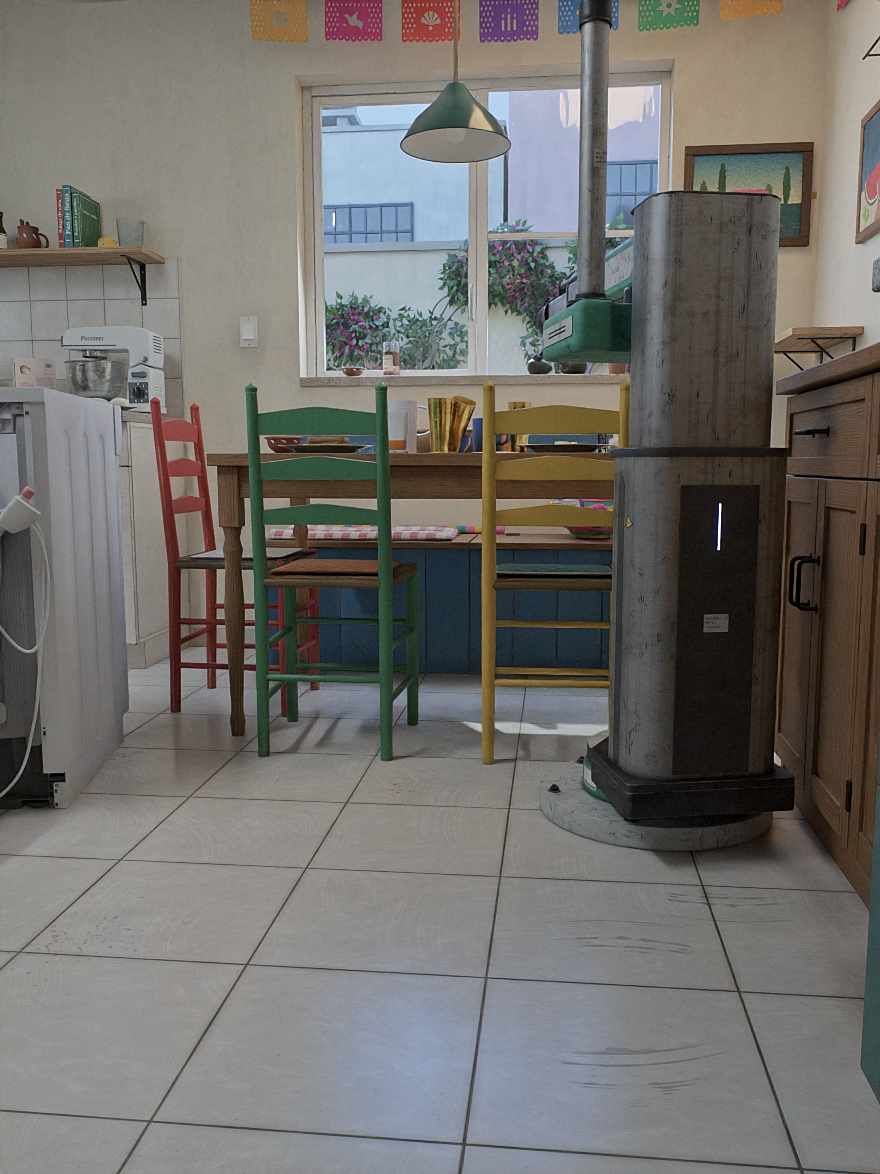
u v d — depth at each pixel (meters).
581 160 1.853
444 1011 1.323
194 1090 1.157
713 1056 1.222
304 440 3.789
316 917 1.597
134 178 3.752
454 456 2.465
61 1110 1.121
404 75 3.642
